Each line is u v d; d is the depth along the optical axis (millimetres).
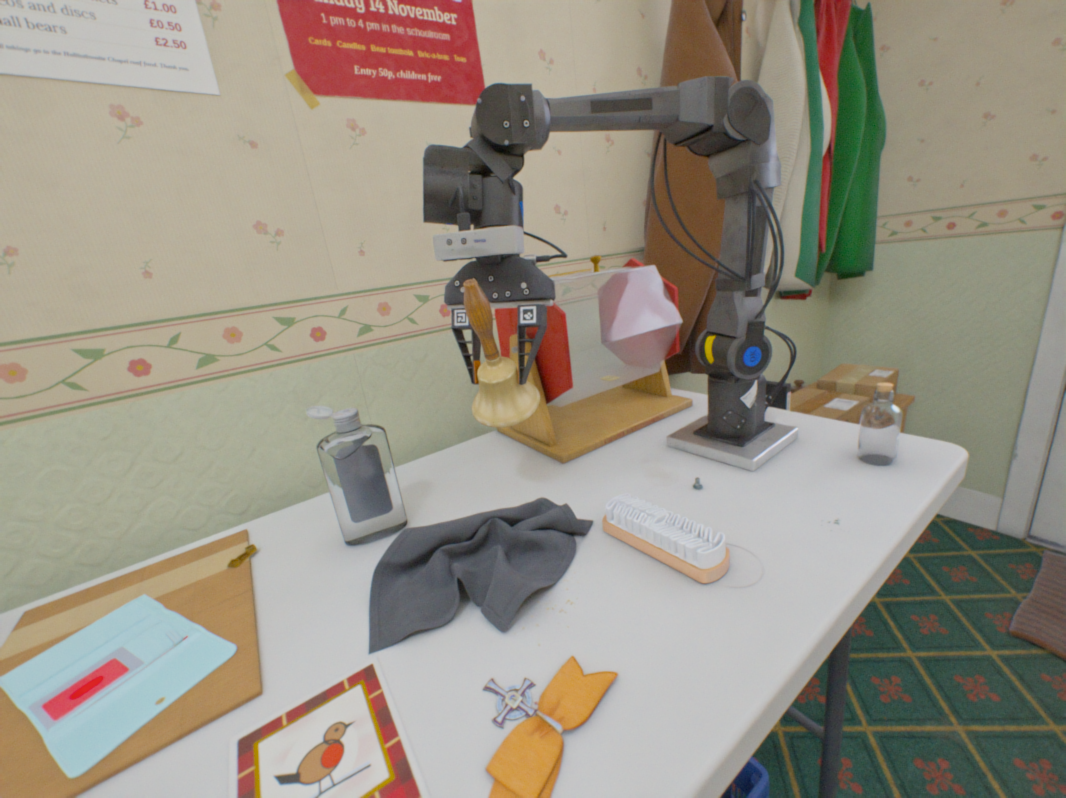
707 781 256
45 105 465
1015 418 1325
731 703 292
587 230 918
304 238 624
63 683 367
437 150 444
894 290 1476
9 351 480
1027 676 987
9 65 446
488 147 455
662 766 262
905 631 1129
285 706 331
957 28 1208
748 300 563
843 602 358
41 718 338
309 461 680
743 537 447
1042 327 1223
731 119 482
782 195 1100
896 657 1067
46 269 486
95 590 493
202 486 605
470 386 822
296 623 411
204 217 556
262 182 584
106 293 516
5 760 313
